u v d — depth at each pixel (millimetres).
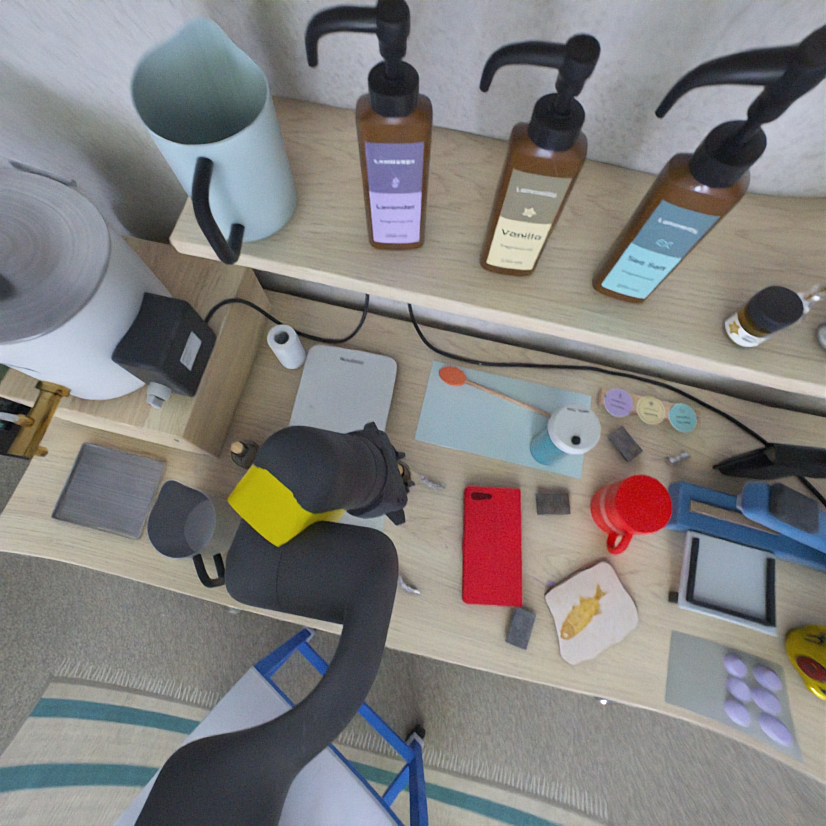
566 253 418
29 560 1428
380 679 1364
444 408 773
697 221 302
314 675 1362
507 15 352
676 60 359
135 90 322
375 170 326
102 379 565
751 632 692
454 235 420
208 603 1407
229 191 351
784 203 439
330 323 811
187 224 417
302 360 777
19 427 789
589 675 671
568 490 743
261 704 817
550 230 352
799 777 1341
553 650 679
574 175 299
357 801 782
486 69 250
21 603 1397
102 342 516
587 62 235
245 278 690
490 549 697
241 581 367
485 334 836
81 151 618
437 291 405
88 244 479
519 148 287
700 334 400
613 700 721
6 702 1337
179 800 284
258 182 356
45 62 517
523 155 289
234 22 409
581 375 796
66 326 467
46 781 1293
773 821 1315
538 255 382
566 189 310
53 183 500
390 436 759
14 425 789
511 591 682
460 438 759
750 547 681
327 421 745
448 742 1323
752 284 415
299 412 748
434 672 1373
